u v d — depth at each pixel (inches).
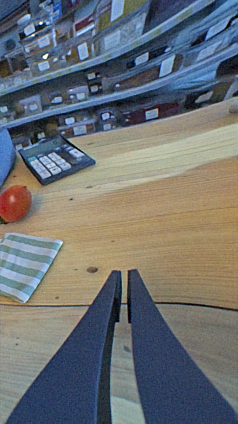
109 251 9.23
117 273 3.99
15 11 171.52
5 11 169.85
